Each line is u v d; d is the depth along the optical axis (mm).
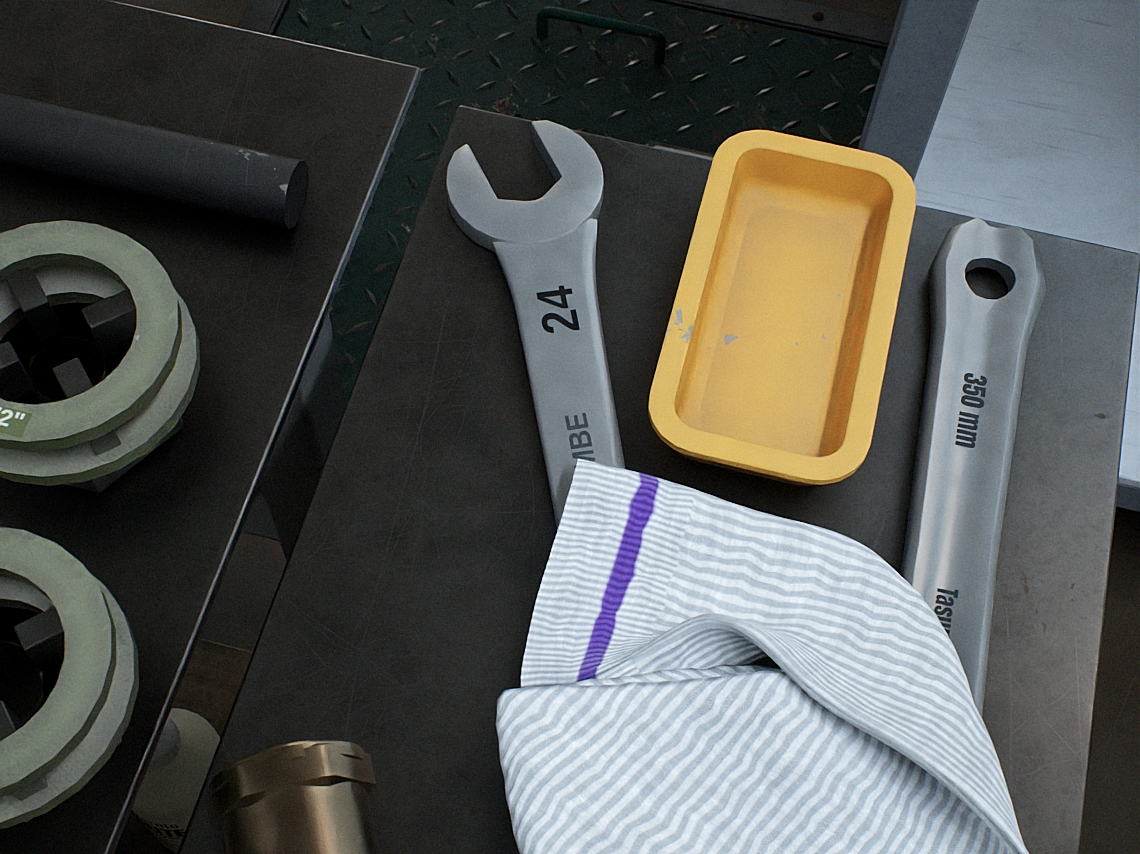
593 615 468
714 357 524
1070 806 459
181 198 526
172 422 467
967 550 485
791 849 428
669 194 560
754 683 435
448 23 1713
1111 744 1347
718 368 522
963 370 517
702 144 1644
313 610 482
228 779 416
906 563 482
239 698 468
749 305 534
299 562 489
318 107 561
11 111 527
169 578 475
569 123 1652
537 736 434
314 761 415
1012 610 488
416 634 479
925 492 492
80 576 421
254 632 1375
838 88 1684
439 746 463
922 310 539
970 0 835
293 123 558
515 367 524
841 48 1711
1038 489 508
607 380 513
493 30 1710
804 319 532
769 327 530
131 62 569
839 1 1742
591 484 477
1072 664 480
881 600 462
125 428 462
